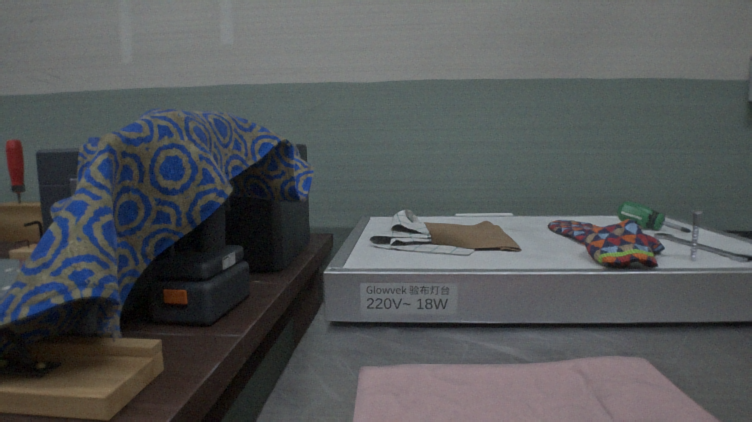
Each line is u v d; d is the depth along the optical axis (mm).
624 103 891
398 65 908
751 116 878
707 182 901
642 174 908
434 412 303
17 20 942
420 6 890
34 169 985
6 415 306
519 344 419
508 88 901
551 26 880
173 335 447
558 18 877
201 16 918
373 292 456
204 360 394
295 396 337
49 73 954
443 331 452
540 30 882
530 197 928
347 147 937
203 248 512
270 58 922
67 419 304
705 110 883
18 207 899
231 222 663
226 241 667
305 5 903
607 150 906
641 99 888
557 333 441
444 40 896
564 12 875
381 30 901
